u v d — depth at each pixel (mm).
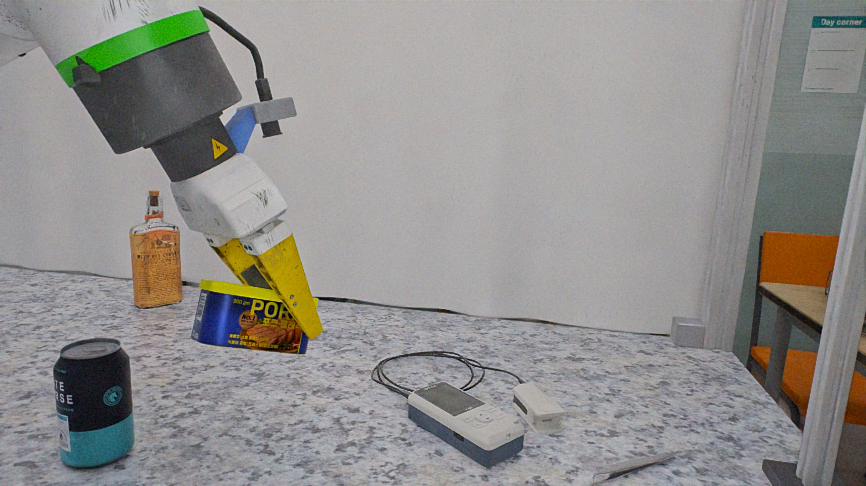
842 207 2422
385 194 960
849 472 1977
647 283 891
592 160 877
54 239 1113
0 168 1115
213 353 753
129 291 1008
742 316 2581
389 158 946
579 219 898
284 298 447
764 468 531
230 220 401
